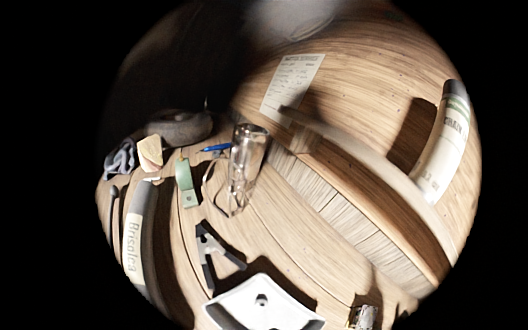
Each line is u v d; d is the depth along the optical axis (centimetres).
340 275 12.8
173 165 18.6
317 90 23.3
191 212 13.7
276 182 33.1
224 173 26.5
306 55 22.5
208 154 29.5
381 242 15.5
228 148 37.8
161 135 16.6
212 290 5.3
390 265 11.5
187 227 11.2
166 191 12.9
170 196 12.9
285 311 5.5
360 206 19.4
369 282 10.2
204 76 71.6
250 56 47.8
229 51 67.2
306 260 15.3
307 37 20.0
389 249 13.4
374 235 17.2
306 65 23.5
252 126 22.0
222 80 86.2
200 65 58.7
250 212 20.6
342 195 23.7
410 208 10.9
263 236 17.2
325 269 14.0
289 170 35.3
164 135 17.3
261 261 12.8
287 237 18.9
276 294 8.0
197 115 33.6
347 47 13.9
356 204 20.0
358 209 20.8
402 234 11.2
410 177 8.4
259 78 40.7
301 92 26.6
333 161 23.4
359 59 13.5
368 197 18.1
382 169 8.3
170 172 16.6
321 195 27.8
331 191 25.7
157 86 35.1
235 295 6.1
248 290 7.5
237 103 59.8
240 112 56.2
